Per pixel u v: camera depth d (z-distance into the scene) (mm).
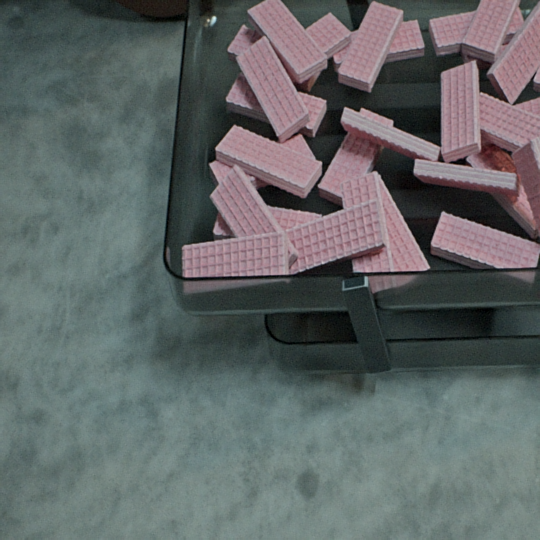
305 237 643
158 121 815
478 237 659
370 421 677
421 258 649
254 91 708
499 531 638
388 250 637
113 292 731
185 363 701
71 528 640
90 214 767
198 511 646
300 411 681
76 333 714
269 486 654
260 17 736
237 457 664
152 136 806
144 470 660
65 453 667
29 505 648
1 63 849
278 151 679
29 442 671
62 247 752
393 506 647
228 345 708
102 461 664
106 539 636
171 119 816
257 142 683
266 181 672
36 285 734
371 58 729
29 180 784
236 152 676
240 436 672
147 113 819
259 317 719
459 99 689
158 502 649
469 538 635
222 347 707
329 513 644
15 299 728
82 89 833
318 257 638
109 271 740
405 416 679
